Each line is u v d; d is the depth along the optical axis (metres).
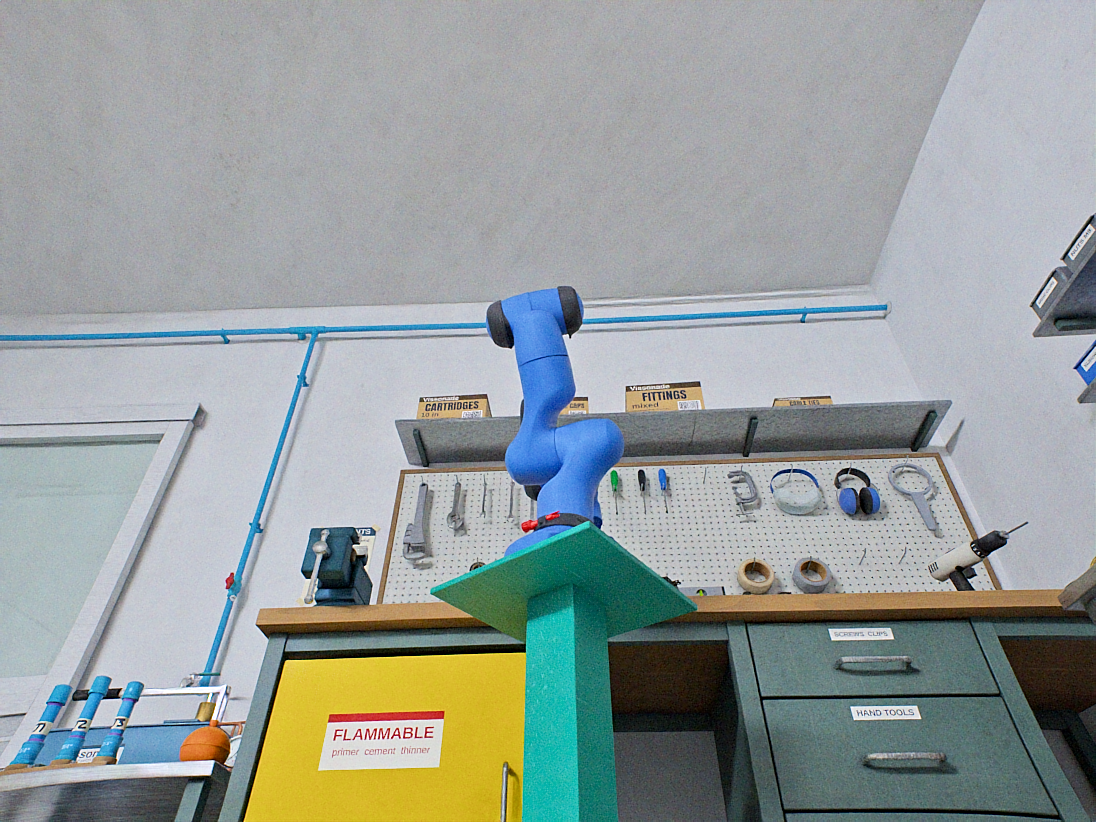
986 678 1.423
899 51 2.476
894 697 1.438
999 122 2.270
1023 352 2.157
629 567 1.114
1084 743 1.895
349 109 2.609
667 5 2.352
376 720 1.426
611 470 2.588
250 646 2.230
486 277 3.187
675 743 1.984
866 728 1.370
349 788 1.347
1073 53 2.007
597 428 1.357
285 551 2.451
